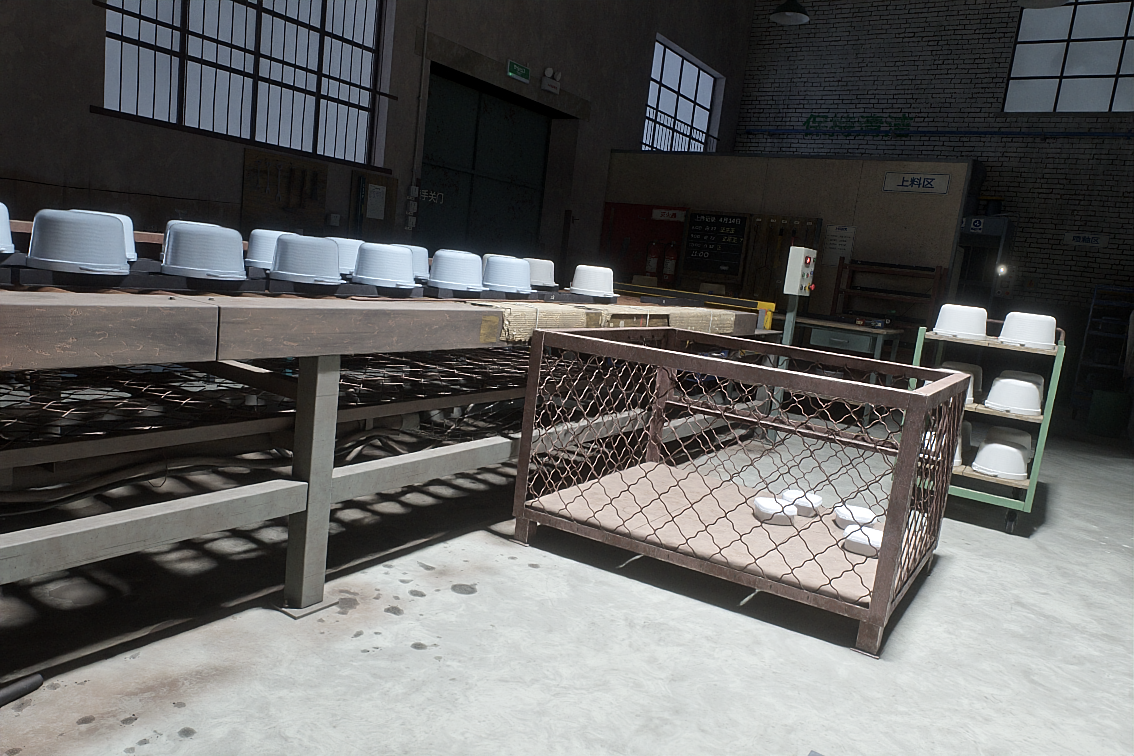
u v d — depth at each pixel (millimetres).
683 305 5277
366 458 4053
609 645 2245
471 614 2336
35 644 2023
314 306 2067
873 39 11195
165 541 1845
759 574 2531
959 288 10568
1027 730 2051
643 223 9257
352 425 2513
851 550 2847
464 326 2555
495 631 2249
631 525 2863
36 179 4489
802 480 4404
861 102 11337
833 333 6165
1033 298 10320
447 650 2113
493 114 8261
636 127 9843
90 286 2127
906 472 2274
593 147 9128
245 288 2531
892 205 7762
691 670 2158
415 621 2253
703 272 8699
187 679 1844
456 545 2859
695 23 10626
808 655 2326
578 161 8928
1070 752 1971
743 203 8594
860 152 11388
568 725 1838
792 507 3085
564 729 1821
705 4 10764
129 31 4923
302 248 2681
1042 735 2035
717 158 8725
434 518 3288
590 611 2449
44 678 1784
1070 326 10112
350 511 3255
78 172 4664
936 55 10767
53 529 1667
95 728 1635
